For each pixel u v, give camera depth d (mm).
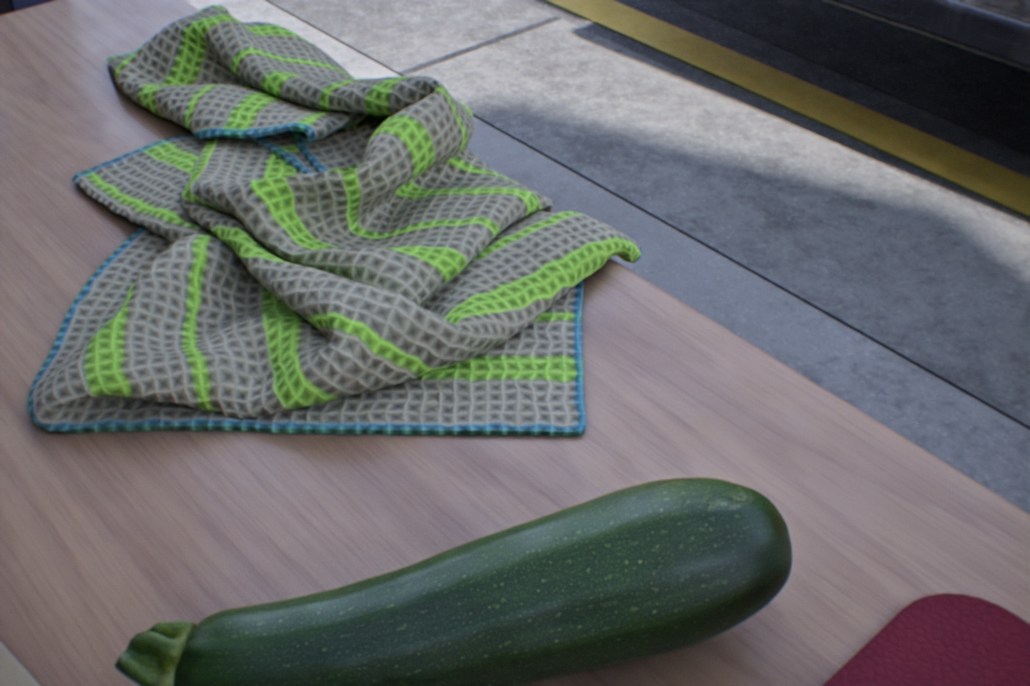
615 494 343
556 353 465
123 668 317
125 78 636
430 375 454
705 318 489
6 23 724
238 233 480
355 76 2304
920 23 1844
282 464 417
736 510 331
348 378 426
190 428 430
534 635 318
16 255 520
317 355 423
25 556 381
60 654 351
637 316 490
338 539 390
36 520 394
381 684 313
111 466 415
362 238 515
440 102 520
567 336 474
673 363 465
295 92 585
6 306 490
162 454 421
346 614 318
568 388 449
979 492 410
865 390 1564
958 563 384
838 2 1935
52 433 428
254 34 642
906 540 392
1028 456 1465
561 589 319
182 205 527
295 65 627
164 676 316
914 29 1859
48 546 385
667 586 320
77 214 548
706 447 427
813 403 447
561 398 444
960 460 1458
